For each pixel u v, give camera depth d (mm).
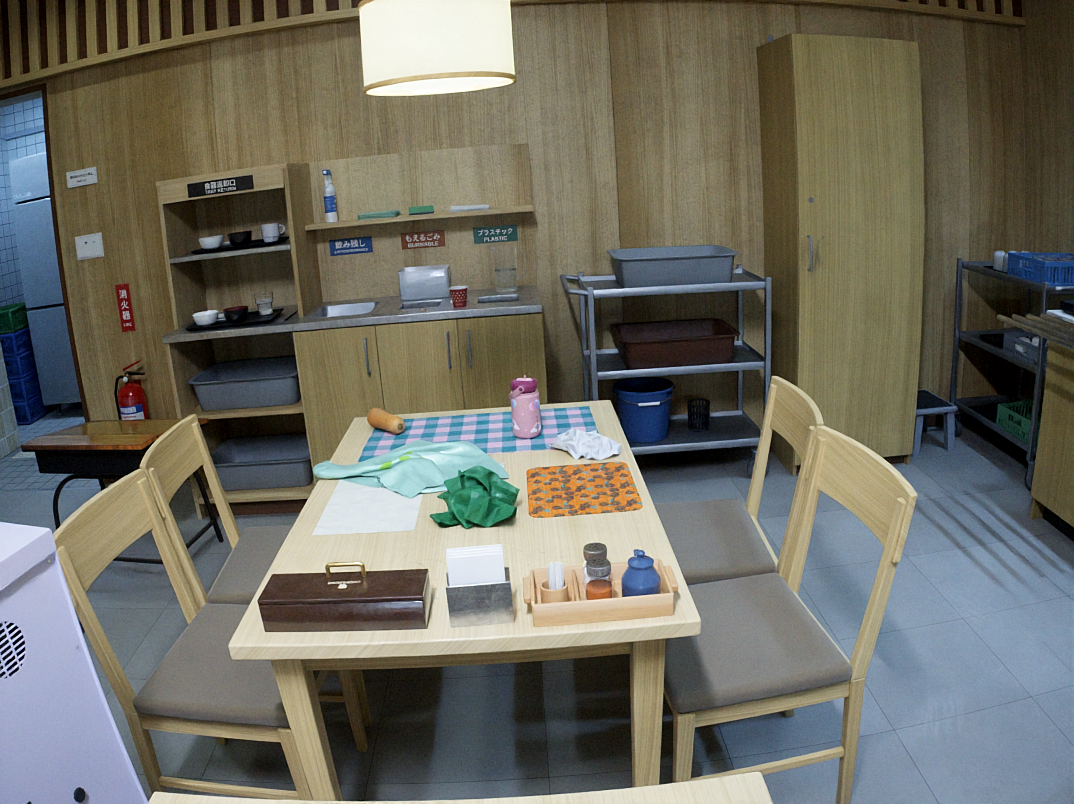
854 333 3334
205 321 3226
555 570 1241
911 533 2894
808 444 1838
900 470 3486
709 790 853
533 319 3219
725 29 3412
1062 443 2613
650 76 3470
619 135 3544
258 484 3492
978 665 2053
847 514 3111
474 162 3539
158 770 1573
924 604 2411
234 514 3478
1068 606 2246
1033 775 1584
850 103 3051
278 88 3418
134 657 2372
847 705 1536
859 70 3011
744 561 1941
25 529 1075
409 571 1297
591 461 1894
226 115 3440
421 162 3529
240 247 3276
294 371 3684
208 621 1788
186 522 3421
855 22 3404
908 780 1671
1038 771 1592
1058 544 2644
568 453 1954
